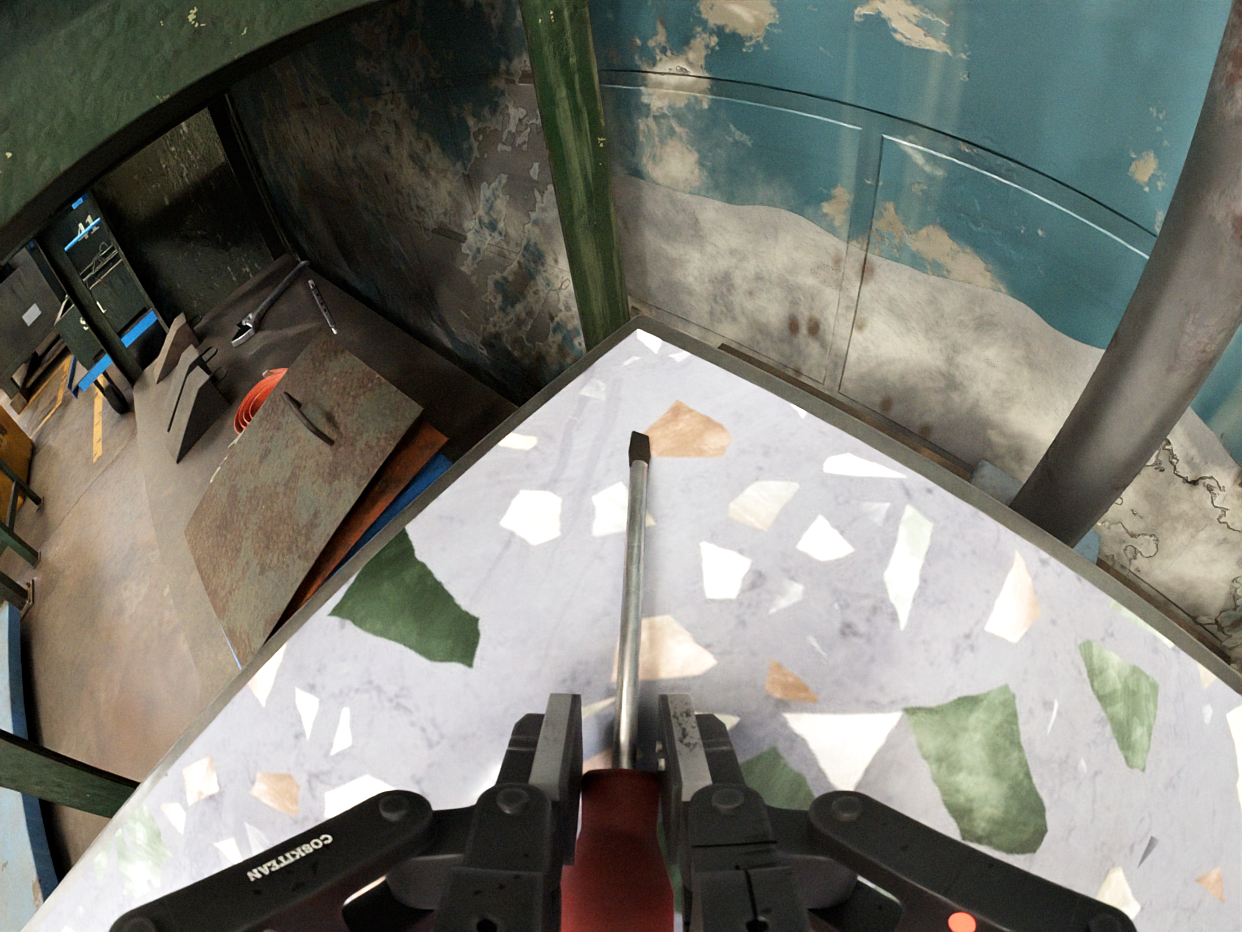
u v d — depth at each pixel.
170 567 0.567
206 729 0.128
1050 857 0.085
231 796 0.114
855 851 0.058
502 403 0.681
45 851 0.341
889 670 0.131
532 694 0.138
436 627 0.152
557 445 0.190
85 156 0.102
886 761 0.115
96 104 0.093
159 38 0.098
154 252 0.933
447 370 0.735
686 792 0.080
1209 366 0.088
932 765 0.112
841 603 0.145
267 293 1.011
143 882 0.086
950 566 0.147
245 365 0.837
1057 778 0.099
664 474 0.178
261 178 1.033
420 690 0.139
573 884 0.087
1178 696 0.099
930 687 0.125
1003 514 0.155
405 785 0.122
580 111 0.261
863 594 0.146
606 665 0.141
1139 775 0.090
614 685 0.138
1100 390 0.129
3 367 1.341
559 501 0.176
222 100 0.758
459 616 0.153
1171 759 0.088
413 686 0.140
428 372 0.737
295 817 0.113
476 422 0.665
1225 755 0.079
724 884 0.050
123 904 0.077
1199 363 0.088
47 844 0.357
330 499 0.510
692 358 0.211
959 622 0.135
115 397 1.119
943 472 0.169
